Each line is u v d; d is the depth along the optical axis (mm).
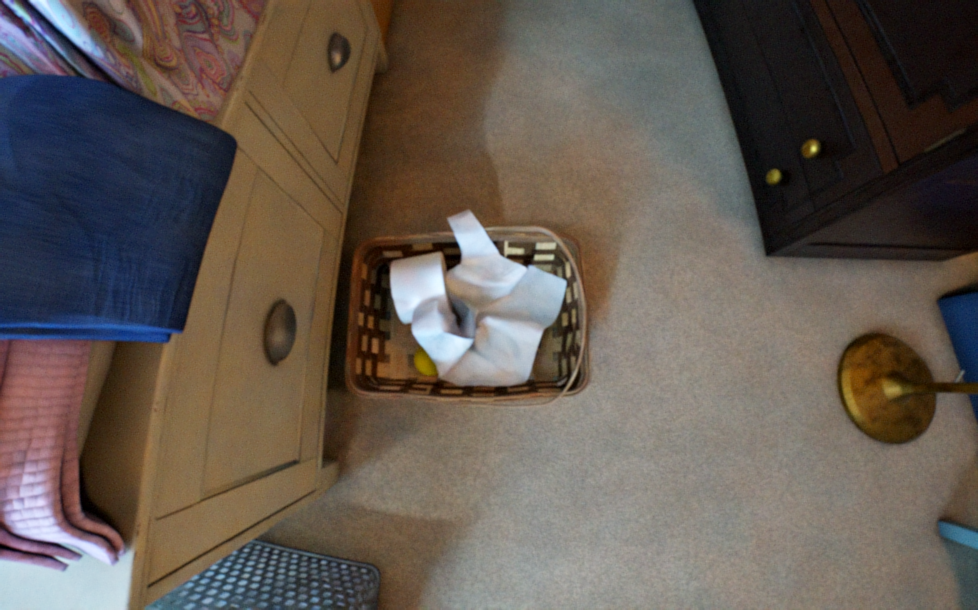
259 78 429
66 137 212
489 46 981
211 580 498
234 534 385
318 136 614
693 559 622
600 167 854
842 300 737
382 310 770
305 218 588
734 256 779
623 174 847
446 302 666
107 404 282
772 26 698
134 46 266
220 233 383
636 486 667
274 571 564
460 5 1039
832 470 645
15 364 195
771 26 701
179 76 319
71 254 205
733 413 691
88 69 253
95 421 278
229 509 381
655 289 769
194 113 334
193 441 337
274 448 488
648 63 941
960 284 728
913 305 723
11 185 186
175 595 442
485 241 687
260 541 661
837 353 707
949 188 444
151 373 287
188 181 271
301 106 547
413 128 911
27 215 189
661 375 721
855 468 642
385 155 893
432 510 676
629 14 999
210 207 285
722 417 690
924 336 702
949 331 696
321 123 621
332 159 669
